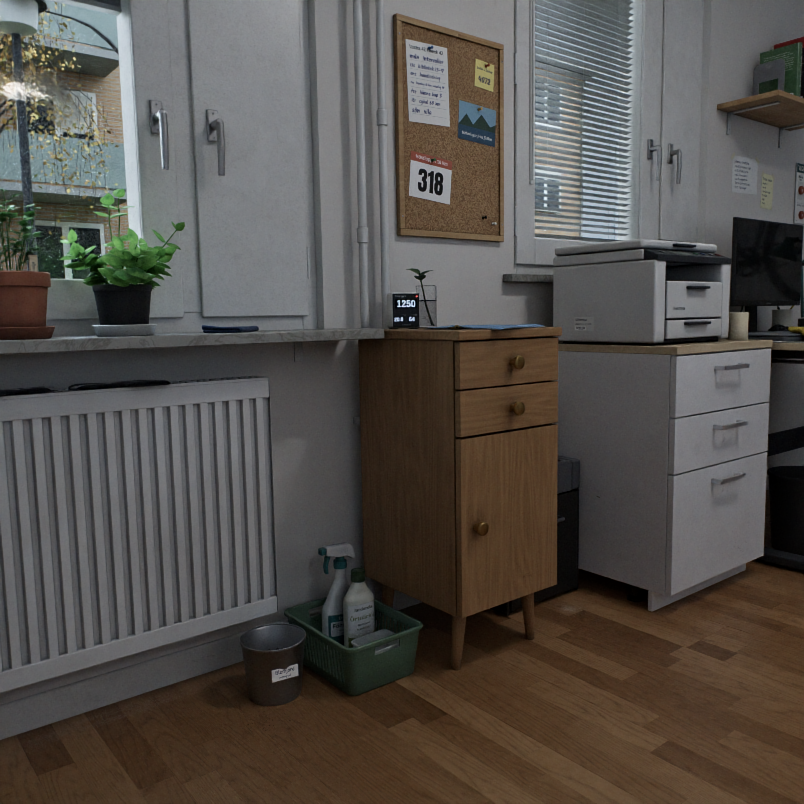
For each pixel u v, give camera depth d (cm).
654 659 180.7
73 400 145.2
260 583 175.0
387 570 190.2
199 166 169.7
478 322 225.3
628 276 206.6
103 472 150.7
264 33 177.0
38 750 147.0
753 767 137.5
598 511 220.2
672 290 205.0
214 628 167.6
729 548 221.6
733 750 142.9
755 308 299.8
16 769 140.9
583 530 225.2
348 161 192.3
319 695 166.4
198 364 171.5
